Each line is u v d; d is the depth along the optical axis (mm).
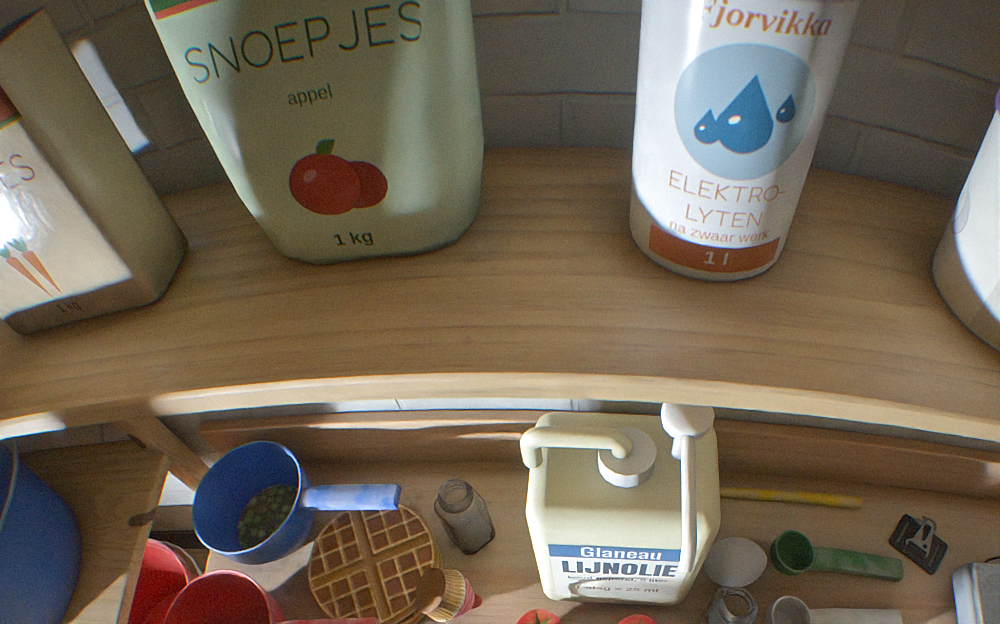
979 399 308
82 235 256
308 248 315
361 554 730
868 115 319
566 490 530
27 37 147
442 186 287
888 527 788
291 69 208
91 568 651
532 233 339
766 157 239
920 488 800
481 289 324
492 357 309
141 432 644
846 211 353
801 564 758
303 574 762
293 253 322
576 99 333
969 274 295
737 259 306
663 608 752
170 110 298
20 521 525
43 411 307
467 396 322
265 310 323
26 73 158
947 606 757
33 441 720
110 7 206
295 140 244
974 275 292
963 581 724
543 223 342
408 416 714
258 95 218
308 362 310
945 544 778
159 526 1065
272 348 314
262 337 317
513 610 750
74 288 294
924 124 315
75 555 638
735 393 310
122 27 223
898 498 801
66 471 694
